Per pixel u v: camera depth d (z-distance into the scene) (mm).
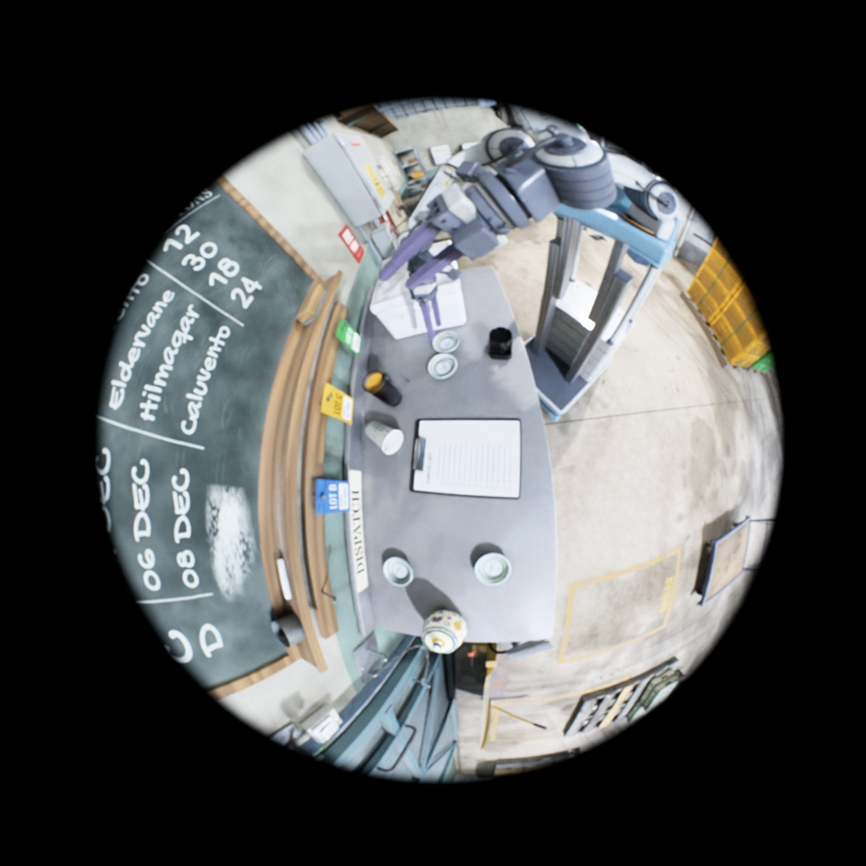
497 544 492
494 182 74
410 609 504
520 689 825
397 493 600
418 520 565
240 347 262
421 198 214
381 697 318
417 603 504
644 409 1124
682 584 640
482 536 508
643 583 827
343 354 645
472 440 570
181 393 151
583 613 935
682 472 907
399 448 631
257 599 216
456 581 495
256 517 280
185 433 161
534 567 449
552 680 780
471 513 530
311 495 435
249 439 293
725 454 692
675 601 613
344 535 549
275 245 271
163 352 102
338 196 432
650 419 1093
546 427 1341
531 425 537
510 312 635
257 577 238
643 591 803
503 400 575
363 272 765
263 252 246
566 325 919
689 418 943
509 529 494
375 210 563
